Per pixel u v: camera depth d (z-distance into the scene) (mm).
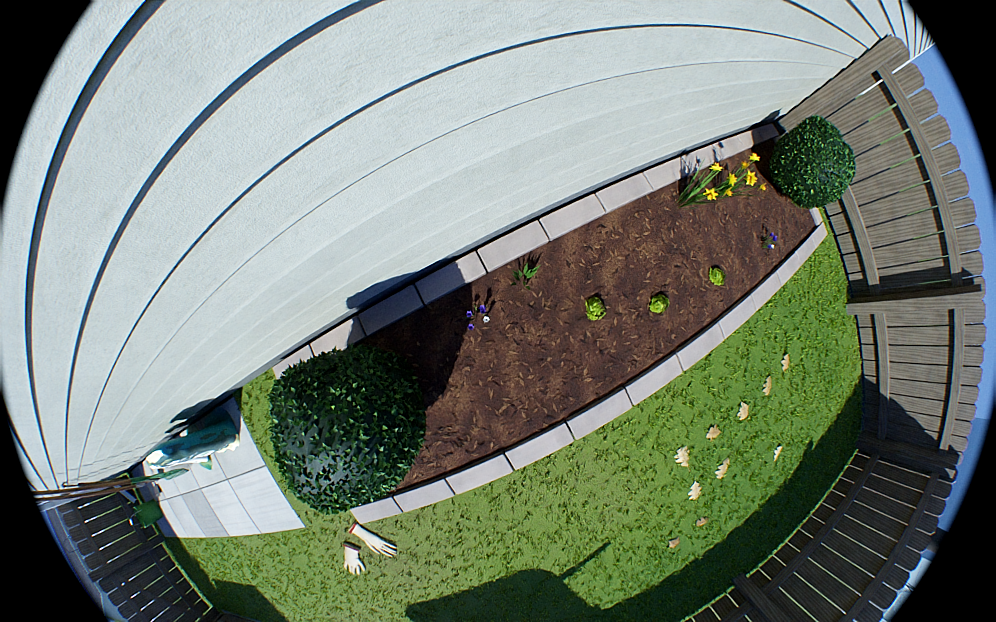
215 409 1030
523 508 998
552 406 983
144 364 313
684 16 237
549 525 1005
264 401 1038
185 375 511
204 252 266
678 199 983
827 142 580
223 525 971
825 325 1055
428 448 973
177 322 322
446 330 1001
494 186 618
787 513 970
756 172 1047
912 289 506
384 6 147
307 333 883
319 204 347
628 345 995
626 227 1021
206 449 794
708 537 981
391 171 386
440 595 962
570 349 997
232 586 914
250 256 341
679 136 796
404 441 595
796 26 224
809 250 997
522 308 1007
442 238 763
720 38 298
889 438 657
